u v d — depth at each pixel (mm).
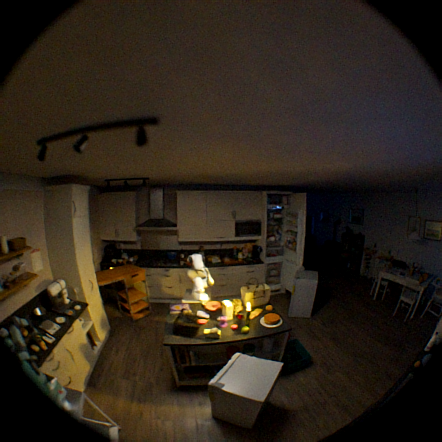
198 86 484
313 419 715
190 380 1476
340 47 220
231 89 505
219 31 246
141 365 1730
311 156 1313
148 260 3806
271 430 713
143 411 903
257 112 671
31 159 793
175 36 251
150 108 600
